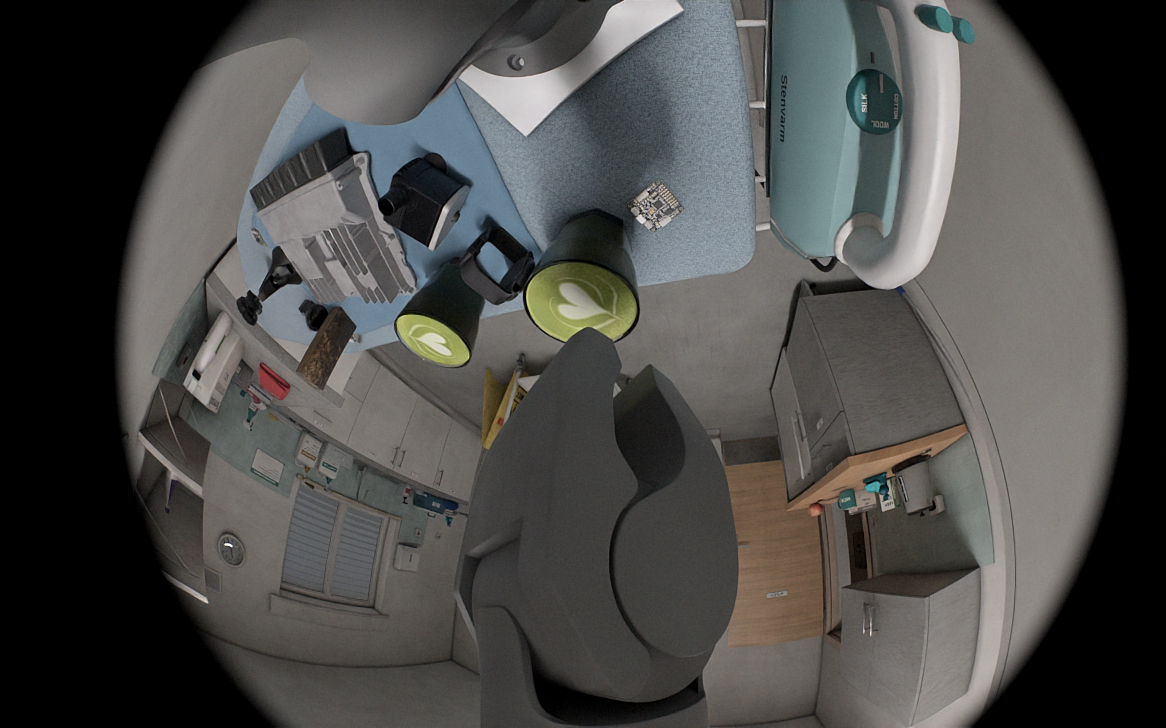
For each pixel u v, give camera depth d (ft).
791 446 5.151
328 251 0.801
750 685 4.952
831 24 0.231
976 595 0.929
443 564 8.897
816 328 3.676
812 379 3.851
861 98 0.300
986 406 0.527
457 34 0.176
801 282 4.309
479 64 0.406
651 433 0.381
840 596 5.559
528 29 0.286
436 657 6.429
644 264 0.926
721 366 6.317
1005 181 0.276
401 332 0.795
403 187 0.546
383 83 0.177
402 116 0.248
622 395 0.499
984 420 0.535
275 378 1.874
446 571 8.903
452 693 4.588
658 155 0.647
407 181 0.551
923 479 2.285
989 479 1.470
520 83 0.479
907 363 2.879
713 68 0.458
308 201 0.537
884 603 2.152
